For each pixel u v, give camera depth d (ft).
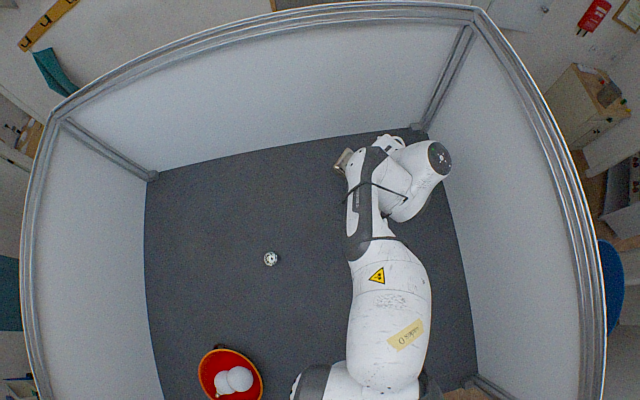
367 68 2.316
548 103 5.460
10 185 3.454
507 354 1.936
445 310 2.800
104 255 2.283
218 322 2.815
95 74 2.784
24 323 0.869
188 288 2.941
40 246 1.332
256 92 2.388
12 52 1.247
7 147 2.960
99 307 1.977
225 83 2.162
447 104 2.724
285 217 3.198
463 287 2.871
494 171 2.079
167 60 1.590
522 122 1.572
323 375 0.935
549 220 1.437
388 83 2.571
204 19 2.763
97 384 1.472
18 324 3.647
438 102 2.836
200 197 3.309
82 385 1.263
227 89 2.247
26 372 2.976
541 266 1.540
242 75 2.120
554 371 1.232
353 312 0.997
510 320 1.941
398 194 1.482
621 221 4.756
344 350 2.706
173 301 2.885
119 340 2.114
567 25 3.052
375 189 1.367
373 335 0.844
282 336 2.768
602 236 5.526
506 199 1.954
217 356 2.598
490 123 1.995
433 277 2.928
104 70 2.814
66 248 1.693
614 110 3.691
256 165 3.422
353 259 1.152
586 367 0.851
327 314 2.841
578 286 1.040
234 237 3.136
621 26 2.474
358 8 1.548
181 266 3.028
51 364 1.005
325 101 2.736
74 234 1.848
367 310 0.935
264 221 3.189
